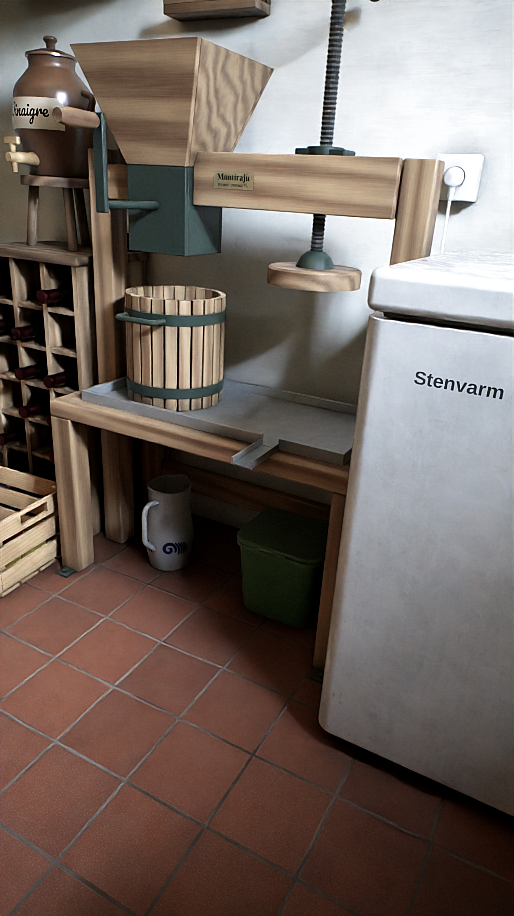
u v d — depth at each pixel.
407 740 1.048
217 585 1.603
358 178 1.119
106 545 1.751
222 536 1.832
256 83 1.290
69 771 1.076
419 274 0.798
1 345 1.739
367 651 1.028
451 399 0.828
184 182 1.256
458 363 0.809
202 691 1.263
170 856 0.950
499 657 0.917
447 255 1.074
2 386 1.775
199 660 1.345
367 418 0.895
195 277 1.671
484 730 0.970
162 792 1.049
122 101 1.221
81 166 1.548
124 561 1.682
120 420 1.379
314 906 0.896
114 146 1.660
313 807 1.038
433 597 0.937
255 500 1.717
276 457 1.222
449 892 0.925
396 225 1.131
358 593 0.999
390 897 0.913
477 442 0.830
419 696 1.007
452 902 0.912
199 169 1.260
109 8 1.542
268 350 1.637
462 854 0.979
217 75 1.174
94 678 1.280
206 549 1.761
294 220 1.491
